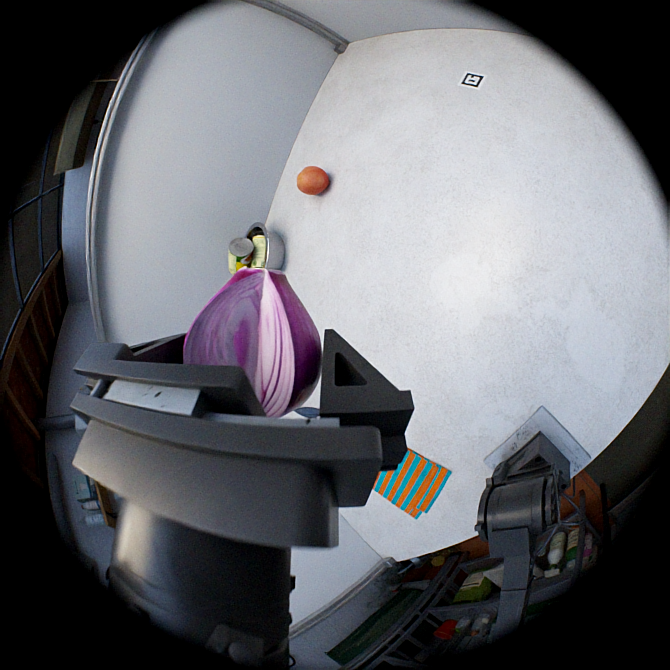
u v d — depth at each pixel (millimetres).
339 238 541
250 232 710
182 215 573
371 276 490
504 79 199
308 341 103
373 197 461
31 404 736
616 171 125
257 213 734
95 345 68
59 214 1215
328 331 112
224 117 452
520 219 274
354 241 511
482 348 346
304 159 605
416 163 380
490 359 337
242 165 592
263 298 110
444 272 380
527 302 287
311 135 575
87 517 575
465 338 366
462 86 264
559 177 208
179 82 294
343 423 82
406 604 738
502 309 317
